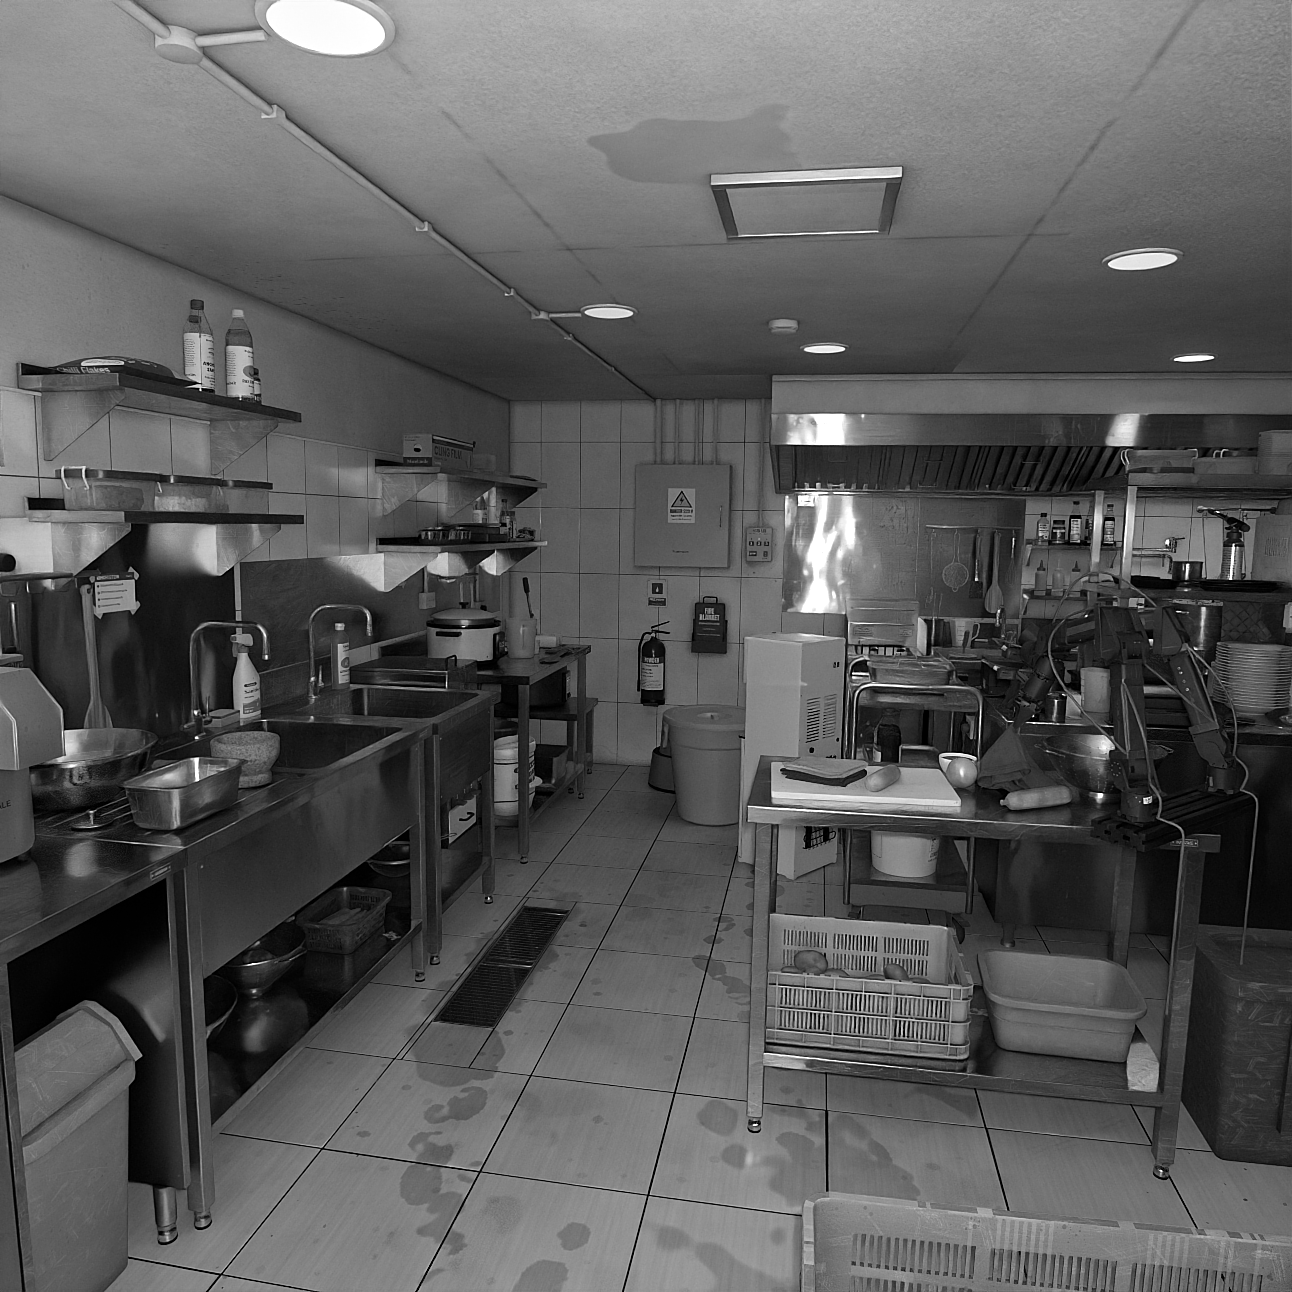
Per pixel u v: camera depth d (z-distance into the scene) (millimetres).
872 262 2645
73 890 1618
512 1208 2066
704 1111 2427
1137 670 2020
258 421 2922
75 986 1904
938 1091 2526
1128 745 2000
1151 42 1413
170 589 2788
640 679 5857
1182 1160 2247
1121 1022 2250
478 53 1492
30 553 2279
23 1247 1507
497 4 1348
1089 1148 2292
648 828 4707
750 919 3632
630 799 5200
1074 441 4434
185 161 1957
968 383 4496
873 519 5501
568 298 3133
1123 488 3578
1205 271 2652
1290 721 3237
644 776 5681
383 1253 1928
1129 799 1992
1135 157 1856
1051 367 4277
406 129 1789
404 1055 2662
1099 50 1443
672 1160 2235
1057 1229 1106
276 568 3355
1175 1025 2129
